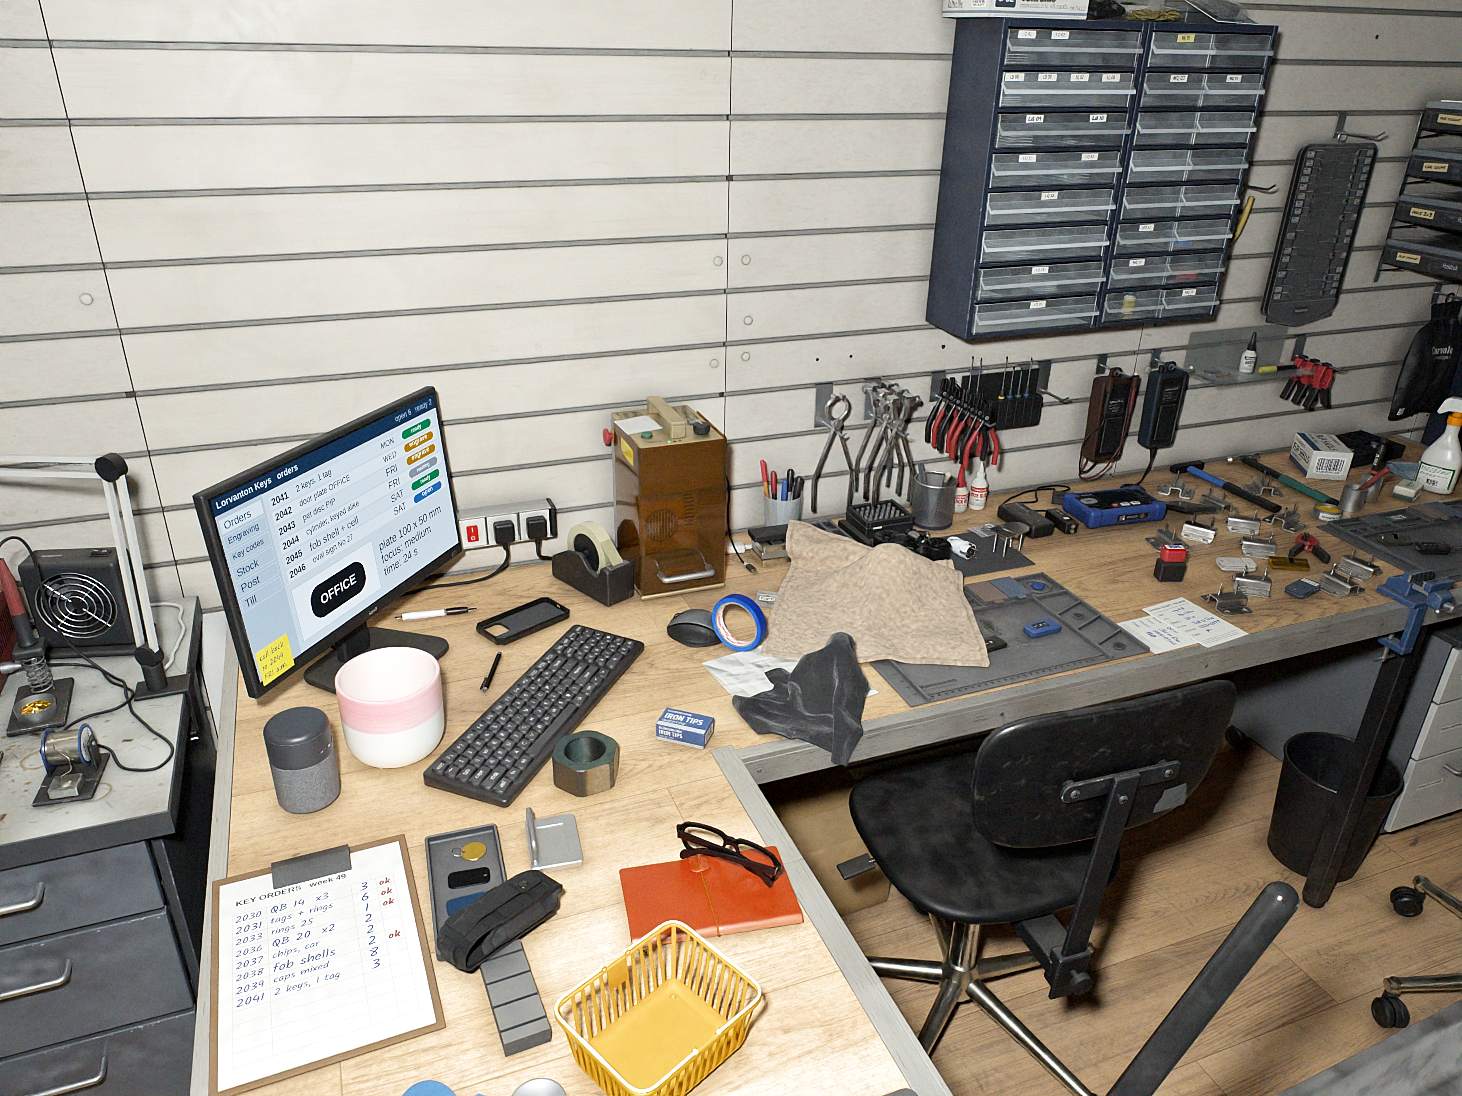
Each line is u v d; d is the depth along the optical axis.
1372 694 2.145
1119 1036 2.054
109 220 1.541
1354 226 2.415
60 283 1.551
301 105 1.568
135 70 1.477
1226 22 2.014
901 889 1.718
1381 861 2.510
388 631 1.771
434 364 1.802
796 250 1.958
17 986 1.365
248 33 1.507
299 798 1.358
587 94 1.709
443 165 1.675
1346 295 2.530
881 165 1.949
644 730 1.559
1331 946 2.270
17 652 1.477
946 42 1.894
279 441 1.772
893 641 1.786
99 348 1.606
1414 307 2.635
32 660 1.503
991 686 1.678
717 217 1.876
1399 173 2.427
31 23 1.413
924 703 1.633
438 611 1.841
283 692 1.628
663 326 1.925
